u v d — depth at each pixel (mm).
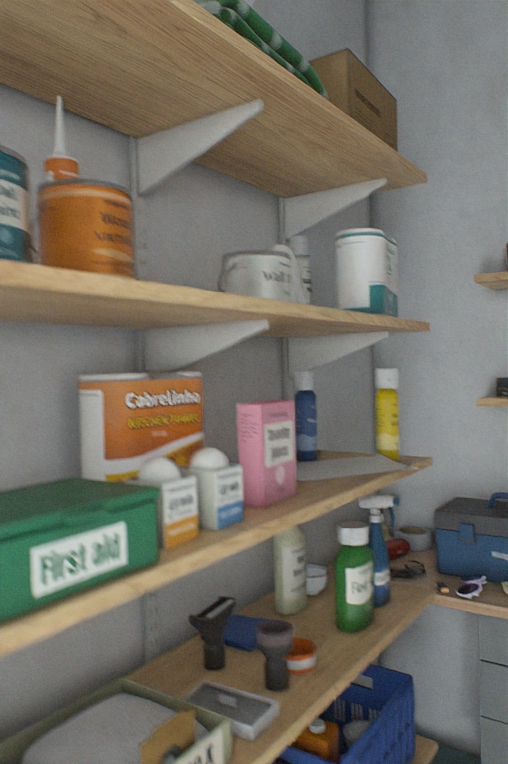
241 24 931
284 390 1610
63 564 612
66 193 685
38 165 998
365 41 2062
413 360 2018
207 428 1354
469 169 1895
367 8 2065
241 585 1455
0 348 940
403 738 1399
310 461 1482
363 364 2032
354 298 1350
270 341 1566
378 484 1232
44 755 803
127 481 807
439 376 1971
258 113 1059
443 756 1865
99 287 639
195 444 1052
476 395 1907
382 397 1449
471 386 1915
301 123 1108
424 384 2000
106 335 1115
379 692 1498
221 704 990
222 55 861
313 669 1128
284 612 1381
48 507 630
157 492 722
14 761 838
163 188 1242
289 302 953
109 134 1124
